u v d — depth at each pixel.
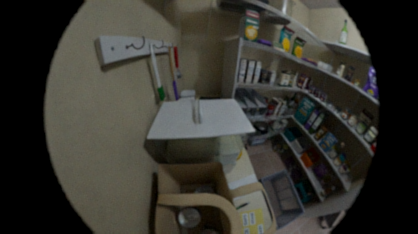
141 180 0.171
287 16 0.383
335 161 0.391
